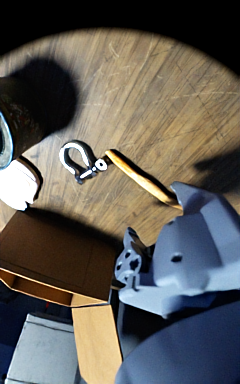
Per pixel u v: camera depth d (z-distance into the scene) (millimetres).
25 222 214
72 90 94
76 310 373
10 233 195
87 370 285
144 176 144
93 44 67
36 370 465
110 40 65
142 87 86
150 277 52
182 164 130
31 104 89
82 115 110
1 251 177
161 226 210
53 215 232
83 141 129
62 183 175
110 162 143
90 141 128
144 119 105
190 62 67
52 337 564
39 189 189
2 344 1221
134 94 91
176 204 160
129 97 94
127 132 116
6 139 84
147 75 79
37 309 1580
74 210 214
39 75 85
